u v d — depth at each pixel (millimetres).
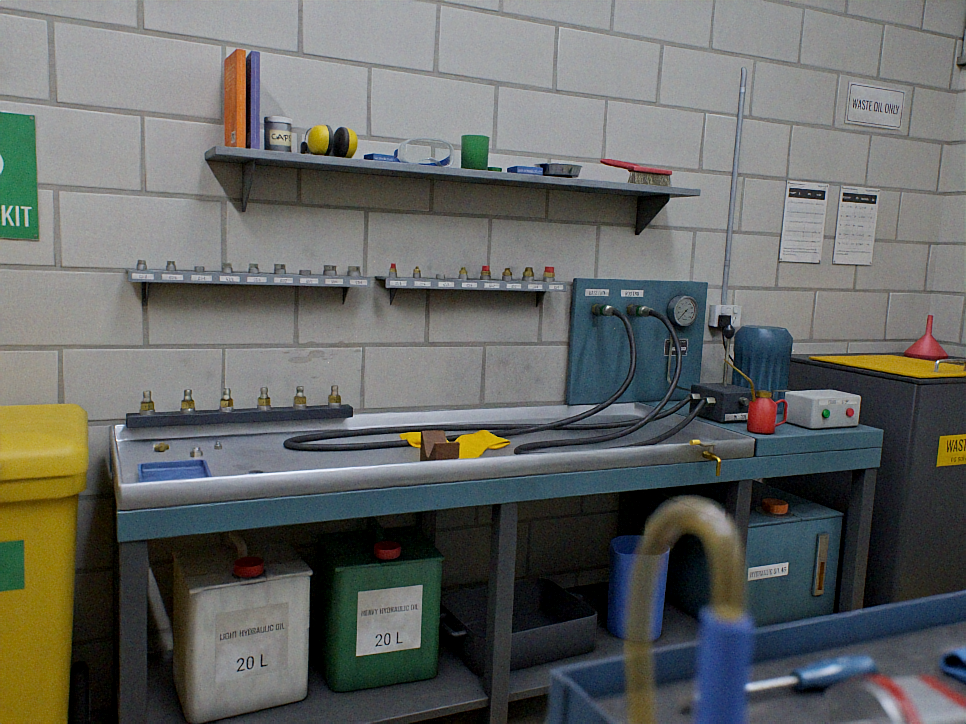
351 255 2421
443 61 2456
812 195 3126
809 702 932
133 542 1699
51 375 2137
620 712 891
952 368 2844
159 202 2185
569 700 864
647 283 2820
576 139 2679
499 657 2113
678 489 2845
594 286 2733
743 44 2902
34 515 1674
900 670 1017
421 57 2426
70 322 2137
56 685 1766
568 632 2344
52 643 1742
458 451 1997
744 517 2401
